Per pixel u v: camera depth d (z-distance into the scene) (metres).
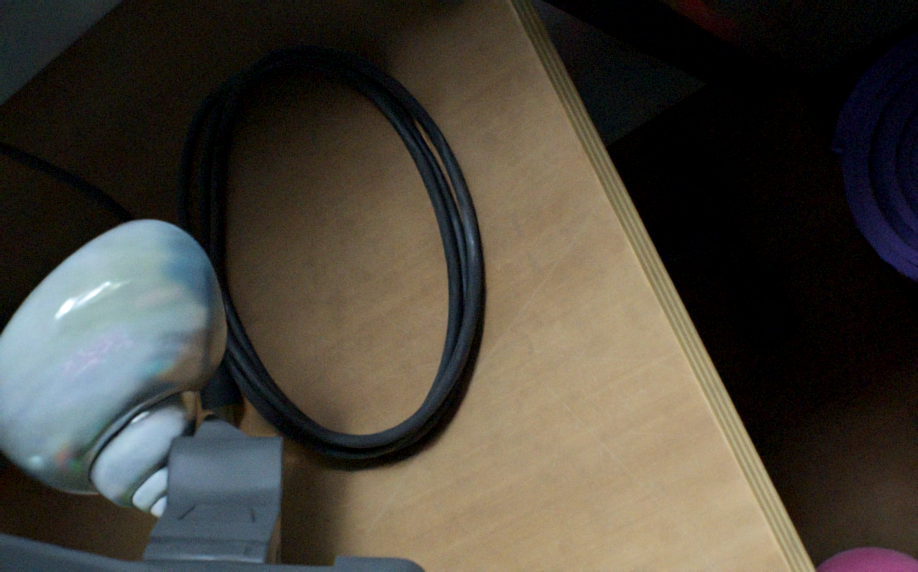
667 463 0.283
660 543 0.284
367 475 0.325
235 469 0.203
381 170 0.325
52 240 0.386
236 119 0.350
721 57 0.572
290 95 0.340
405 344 0.320
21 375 0.241
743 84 0.626
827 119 0.770
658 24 0.500
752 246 0.668
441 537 0.313
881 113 0.468
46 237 0.388
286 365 0.339
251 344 0.345
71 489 0.257
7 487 0.395
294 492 0.337
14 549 0.161
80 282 0.244
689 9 0.525
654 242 0.598
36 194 0.390
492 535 0.306
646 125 0.700
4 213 0.398
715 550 0.277
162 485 0.255
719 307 0.677
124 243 0.252
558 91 0.302
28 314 0.243
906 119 0.463
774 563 0.271
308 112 0.337
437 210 0.308
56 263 0.385
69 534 0.380
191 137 0.352
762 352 0.664
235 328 0.344
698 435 0.280
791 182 0.658
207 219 0.351
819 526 0.648
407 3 0.321
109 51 0.375
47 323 0.240
